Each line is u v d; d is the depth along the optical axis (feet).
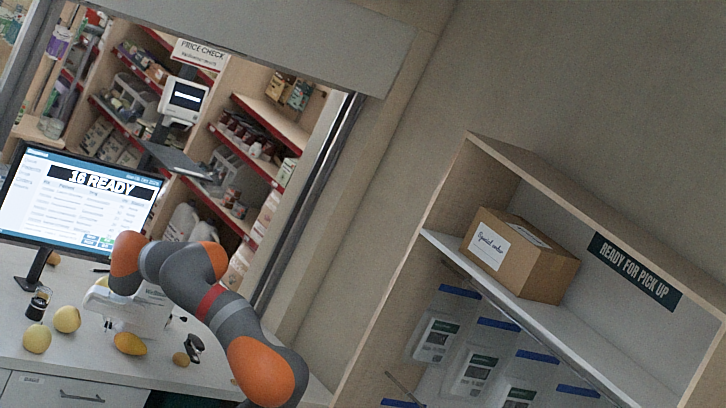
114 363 16.242
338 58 18.027
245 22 17.094
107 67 31.992
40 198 16.433
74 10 23.563
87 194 16.737
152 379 16.336
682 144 15.847
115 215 17.058
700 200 15.560
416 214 18.398
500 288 15.879
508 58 17.813
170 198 29.318
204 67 22.641
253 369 14.598
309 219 19.243
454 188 16.740
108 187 16.846
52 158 16.301
